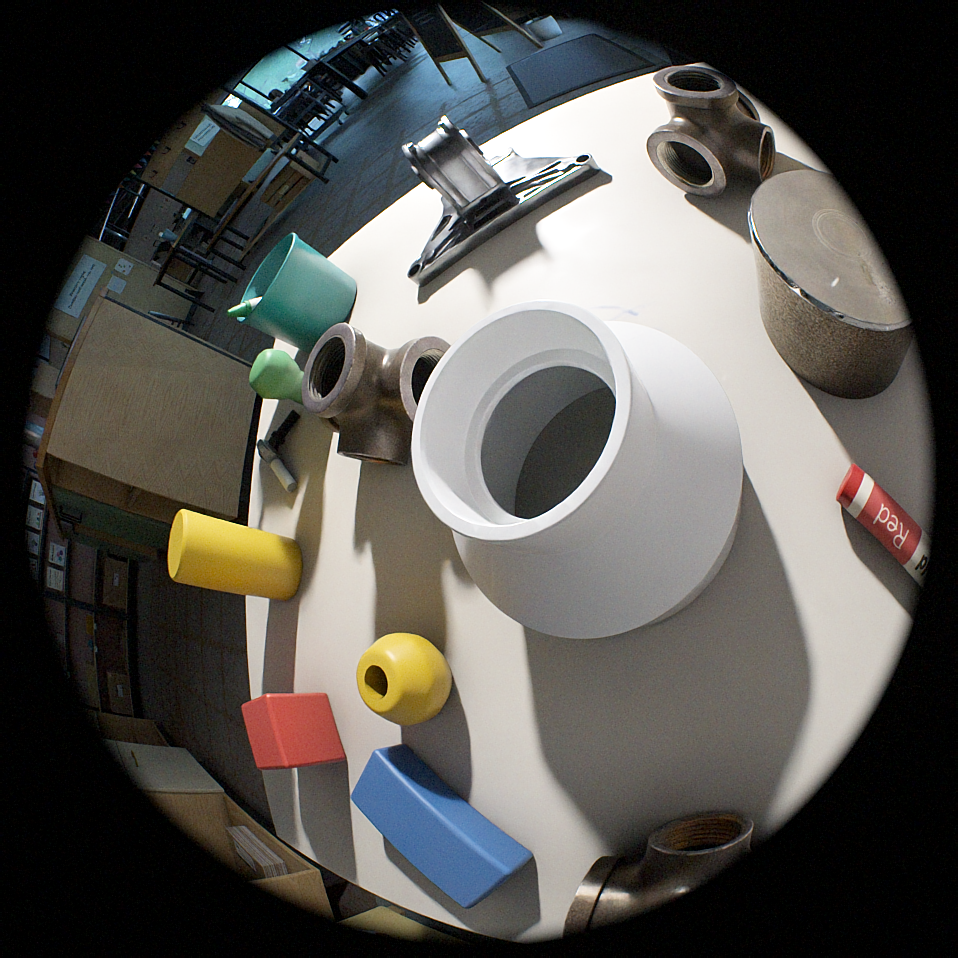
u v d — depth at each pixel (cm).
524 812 13.5
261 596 24.6
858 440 10.1
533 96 118.7
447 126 19.6
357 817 18.2
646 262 17.2
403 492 22.3
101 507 107.6
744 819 7.7
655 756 11.7
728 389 13.8
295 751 17.5
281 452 32.2
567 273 19.8
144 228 575.8
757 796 8.6
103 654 252.2
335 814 19.2
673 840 9.1
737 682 10.9
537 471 18.0
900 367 8.9
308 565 25.9
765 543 11.8
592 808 12.1
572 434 17.4
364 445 19.8
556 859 11.8
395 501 22.5
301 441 30.5
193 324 393.0
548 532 8.0
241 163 217.9
